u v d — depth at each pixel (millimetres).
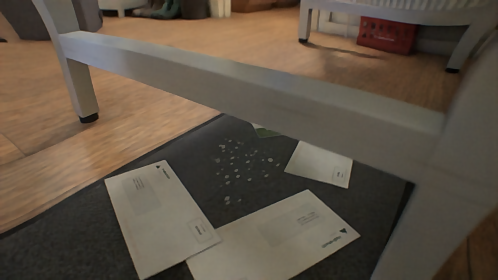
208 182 476
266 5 2667
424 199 221
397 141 216
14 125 665
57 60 1200
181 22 2015
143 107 751
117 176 484
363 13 1203
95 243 364
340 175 493
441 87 937
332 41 1501
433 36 1357
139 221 396
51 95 836
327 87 268
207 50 1289
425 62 1225
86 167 521
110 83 913
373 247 365
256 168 511
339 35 1662
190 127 658
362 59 1199
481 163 184
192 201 432
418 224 235
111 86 889
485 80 164
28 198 444
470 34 1014
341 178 485
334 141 253
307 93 254
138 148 579
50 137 616
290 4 3069
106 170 514
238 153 553
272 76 294
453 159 193
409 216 237
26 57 1241
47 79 972
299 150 560
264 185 471
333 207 429
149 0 2366
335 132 248
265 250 359
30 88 893
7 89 878
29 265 333
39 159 541
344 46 1406
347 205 432
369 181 482
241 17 2240
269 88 271
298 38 1546
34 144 590
